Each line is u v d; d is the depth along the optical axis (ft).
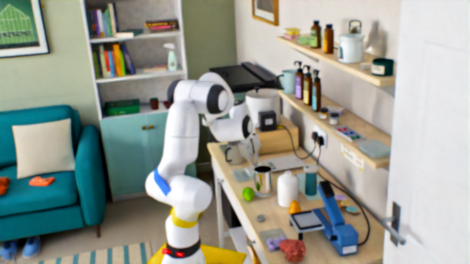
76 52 11.819
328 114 6.569
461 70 3.660
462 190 3.836
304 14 7.853
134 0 11.675
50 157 10.703
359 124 6.124
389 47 5.481
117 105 11.860
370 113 6.125
